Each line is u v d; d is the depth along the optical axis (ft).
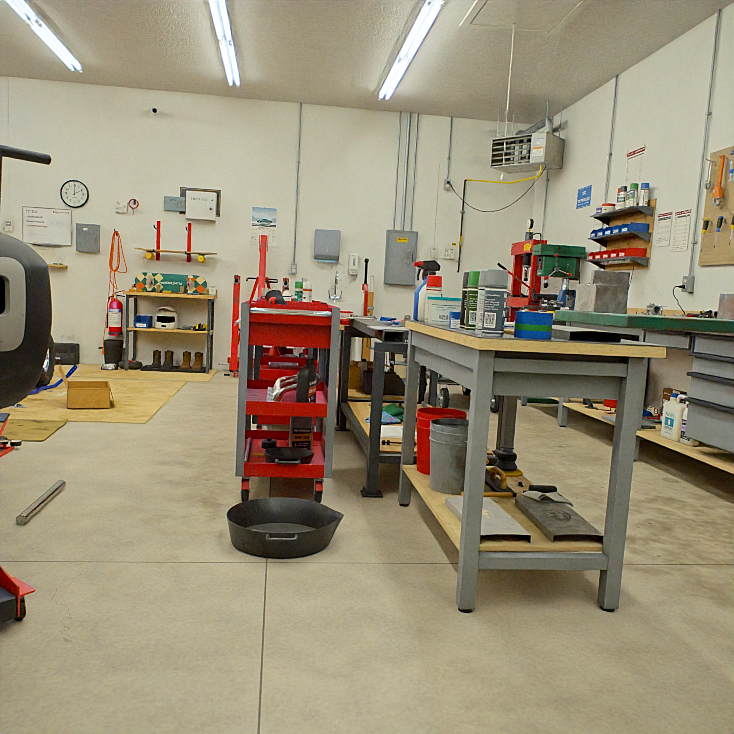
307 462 10.280
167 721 4.922
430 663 5.903
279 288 25.812
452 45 18.568
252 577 7.459
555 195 24.505
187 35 18.922
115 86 24.245
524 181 26.470
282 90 23.624
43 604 6.578
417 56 19.564
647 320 2.535
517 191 26.483
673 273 16.956
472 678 5.705
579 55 18.785
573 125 23.213
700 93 16.148
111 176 24.593
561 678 5.781
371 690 5.450
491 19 16.623
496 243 26.630
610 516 7.012
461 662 5.947
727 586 7.939
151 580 7.242
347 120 25.372
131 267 25.059
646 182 18.392
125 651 5.823
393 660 5.918
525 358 6.743
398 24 17.342
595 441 16.122
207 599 6.875
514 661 6.013
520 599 7.280
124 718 4.929
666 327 2.548
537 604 7.182
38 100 23.992
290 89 23.454
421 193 26.036
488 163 26.213
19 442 12.373
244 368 9.700
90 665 5.582
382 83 22.227
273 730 4.888
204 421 15.912
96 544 8.145
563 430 17.318
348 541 8.706
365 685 5.515
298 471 9.985
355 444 14.363
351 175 25.632
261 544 7.965
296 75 21.897
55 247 24.651
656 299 17.670
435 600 7.142
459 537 7.190
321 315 9.523
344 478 11.668
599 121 21.298
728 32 15.209
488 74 20.772
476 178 26.226
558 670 5.905
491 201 26.405
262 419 13.816
